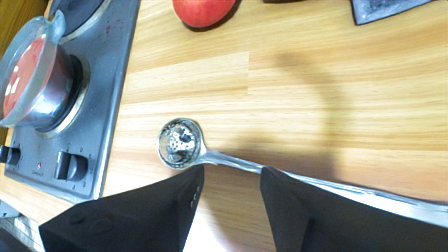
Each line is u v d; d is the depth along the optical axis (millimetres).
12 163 299
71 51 272
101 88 212
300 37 108
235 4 138
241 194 116
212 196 127
